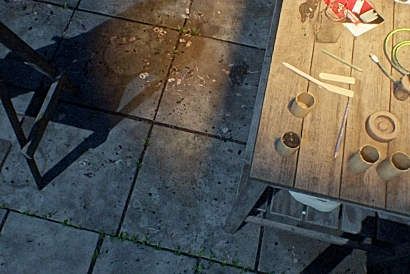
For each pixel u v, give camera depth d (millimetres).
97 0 2204
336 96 1080
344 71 1115
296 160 1000
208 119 1931
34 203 1731
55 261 1636
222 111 1952
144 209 1736
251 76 2042
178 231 1705
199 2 2227
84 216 1716
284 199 1471
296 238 1713
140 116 1924
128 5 2198
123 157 1833
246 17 2198
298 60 1124
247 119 1939
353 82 1098
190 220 1727
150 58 2061
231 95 1989
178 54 2079
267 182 984
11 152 1822
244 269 1649
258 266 1664
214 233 1708
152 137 1881
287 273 1653
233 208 1407
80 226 1693
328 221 1445
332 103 1071
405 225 1450
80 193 1757
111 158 1829
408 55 1147
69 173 1792
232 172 1825
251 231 1717
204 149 1866
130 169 1811
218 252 1676
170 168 1821
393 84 1104
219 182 1797
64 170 1797
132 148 1853
